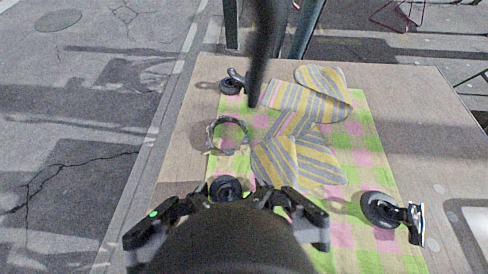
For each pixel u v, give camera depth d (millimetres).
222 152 197
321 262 154
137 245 76
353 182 188
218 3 1761
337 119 226
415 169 195
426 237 163
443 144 210
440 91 252
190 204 113
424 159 201
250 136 219
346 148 208
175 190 188
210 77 275
